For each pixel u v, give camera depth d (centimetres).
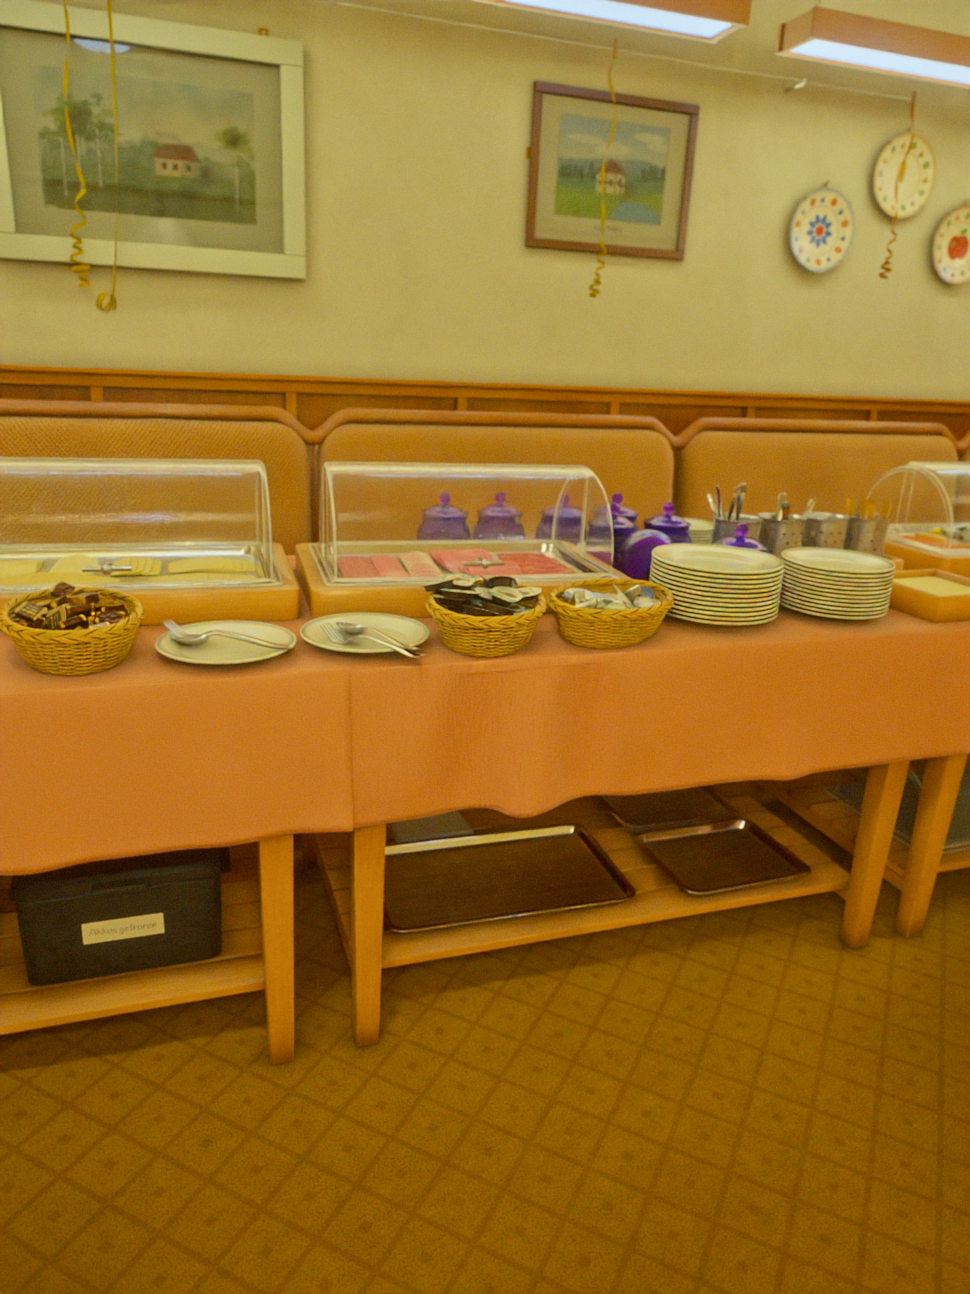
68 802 127.9
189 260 229.2
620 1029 172.4
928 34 236.5
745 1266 128.2
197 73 219.6
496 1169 141.6
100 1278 122.4
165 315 235.1
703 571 161.7
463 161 246.5
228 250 231.4
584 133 253.8
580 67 248.6
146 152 221.3
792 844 214.5
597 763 156.5
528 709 146.2
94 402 226.2
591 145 255.5
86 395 234.4
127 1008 153.0
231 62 220.5
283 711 133.7
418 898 185.6
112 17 208.9
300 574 180.4
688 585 160.7
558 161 253.9
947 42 238.9
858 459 298.1
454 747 146.5
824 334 298.5
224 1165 140.0
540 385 268.9
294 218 233.9
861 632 167.5
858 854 194.9
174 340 237.5
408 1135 146.9
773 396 295.1
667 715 156.3
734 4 218.4
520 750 147.3
